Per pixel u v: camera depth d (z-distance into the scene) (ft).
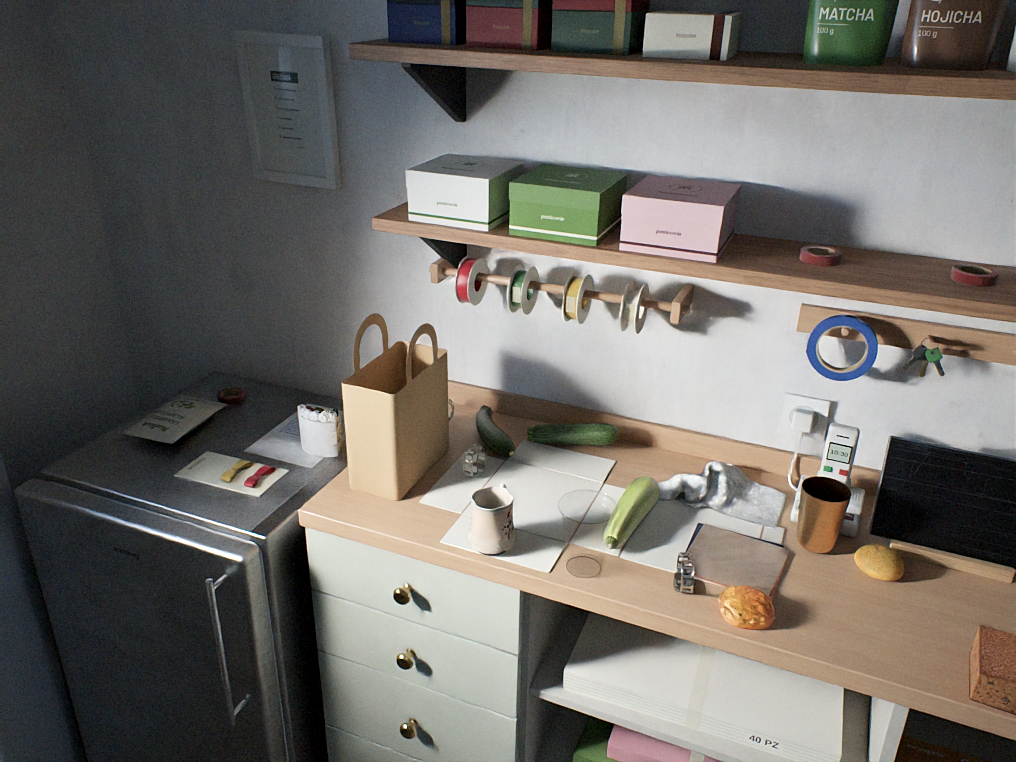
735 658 5.074
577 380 5.821
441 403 5.404
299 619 5.565
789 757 4.615
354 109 5.663
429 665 5.165
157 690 5.784
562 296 5.609
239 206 6.371
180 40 5.987
